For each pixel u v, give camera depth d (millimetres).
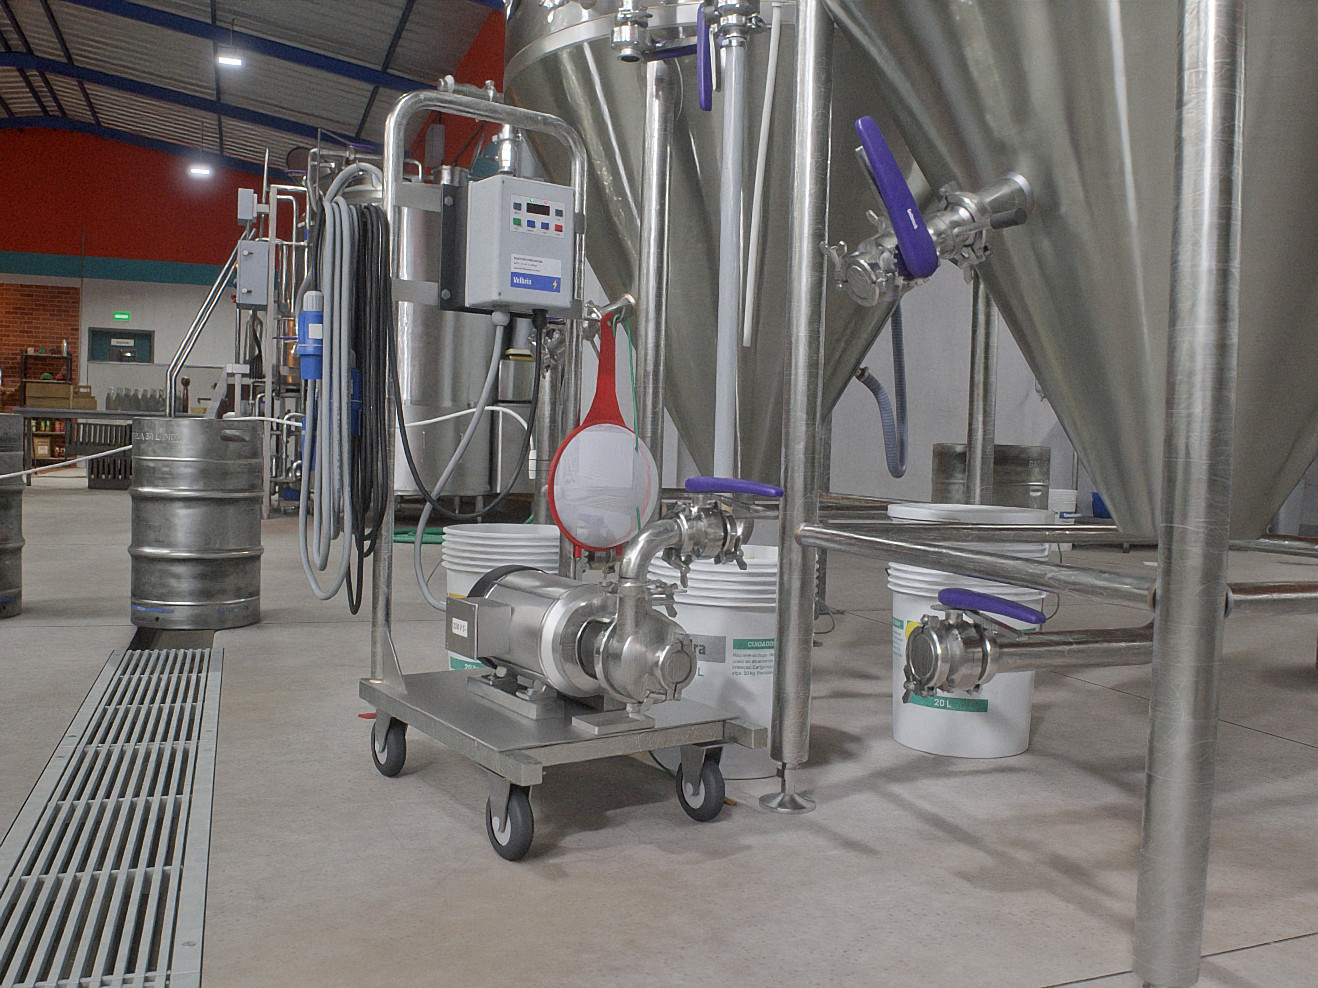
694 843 1601
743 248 2381
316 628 3301
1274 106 1168
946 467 3521
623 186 2413
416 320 6968
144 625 3174
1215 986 1183
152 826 1578
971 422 2532
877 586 4824
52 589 3888
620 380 6254
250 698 2387
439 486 1839
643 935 1289
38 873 1385
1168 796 1016
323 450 1701
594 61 2288
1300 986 1182
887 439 2932
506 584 1749
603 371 2042
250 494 3259
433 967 1188
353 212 1763
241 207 7446
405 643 3110
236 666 2712
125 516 7382
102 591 3888
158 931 1569
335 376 1719
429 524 7580
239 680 2558
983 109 1355
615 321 2017
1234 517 1430
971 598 1350
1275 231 1234
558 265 1812
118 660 2724
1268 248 1245
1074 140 1282
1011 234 1425
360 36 11175
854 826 1694
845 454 6900
